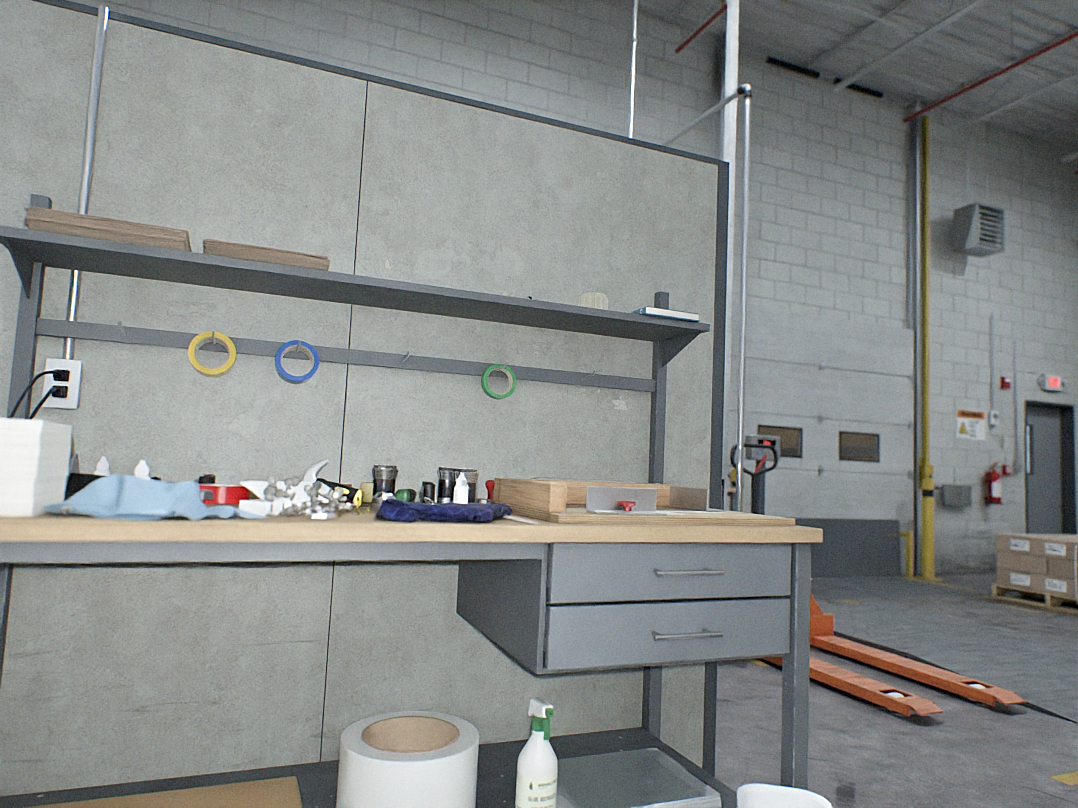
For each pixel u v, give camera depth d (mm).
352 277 1765
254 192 1956
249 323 1931
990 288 8847
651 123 7101
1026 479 8871
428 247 2133
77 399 1726
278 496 1402
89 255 1618
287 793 1594
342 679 1965
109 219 1582
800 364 7536
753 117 7596
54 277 1766
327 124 2042
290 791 1605
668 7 7041
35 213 1528
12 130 1752
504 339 2206
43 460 1192
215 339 1811
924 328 8318
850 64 7866
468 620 1905
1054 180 9453
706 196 2529
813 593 6329
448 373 2132
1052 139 9347
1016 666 3890
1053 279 9320
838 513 7608
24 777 1682
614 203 2385
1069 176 9579
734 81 5181
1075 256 9528
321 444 1982
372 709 1990
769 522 1707
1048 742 2919
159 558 1195
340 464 2001
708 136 7357
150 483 1252
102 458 1682
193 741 1819
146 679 1788
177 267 1690
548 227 2287
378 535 1299
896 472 7960
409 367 2037
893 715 3167
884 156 8295
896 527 7756
